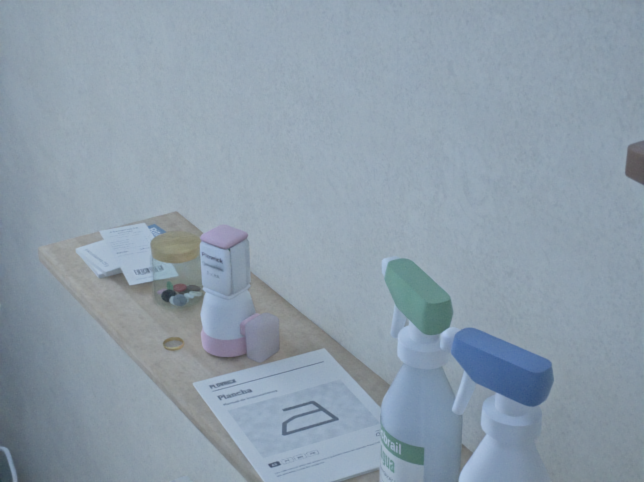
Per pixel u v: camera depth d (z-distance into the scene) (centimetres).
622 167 98.5
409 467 111.7
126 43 173.6
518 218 111.0
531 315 112.9
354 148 130.8
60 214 215.6
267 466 124.2
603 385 107.0
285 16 135.8
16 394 270.4
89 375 224.6
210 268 137.8
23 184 228.9
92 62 185.8
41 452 265.2
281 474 123.1
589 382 108.4
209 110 157.1
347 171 133.2
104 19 178.0
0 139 233.7
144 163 178.9
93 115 190.9
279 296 153.1
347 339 142.3
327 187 137.5
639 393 103.4
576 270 106.2
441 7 112.6
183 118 164.2
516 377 97.2
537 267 110.5
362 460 124.8
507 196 111.5
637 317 101.3
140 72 172.1
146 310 150.6
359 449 126.3
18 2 206.4
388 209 128.3
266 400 133.8
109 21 176.6
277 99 141.9
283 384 136.4
